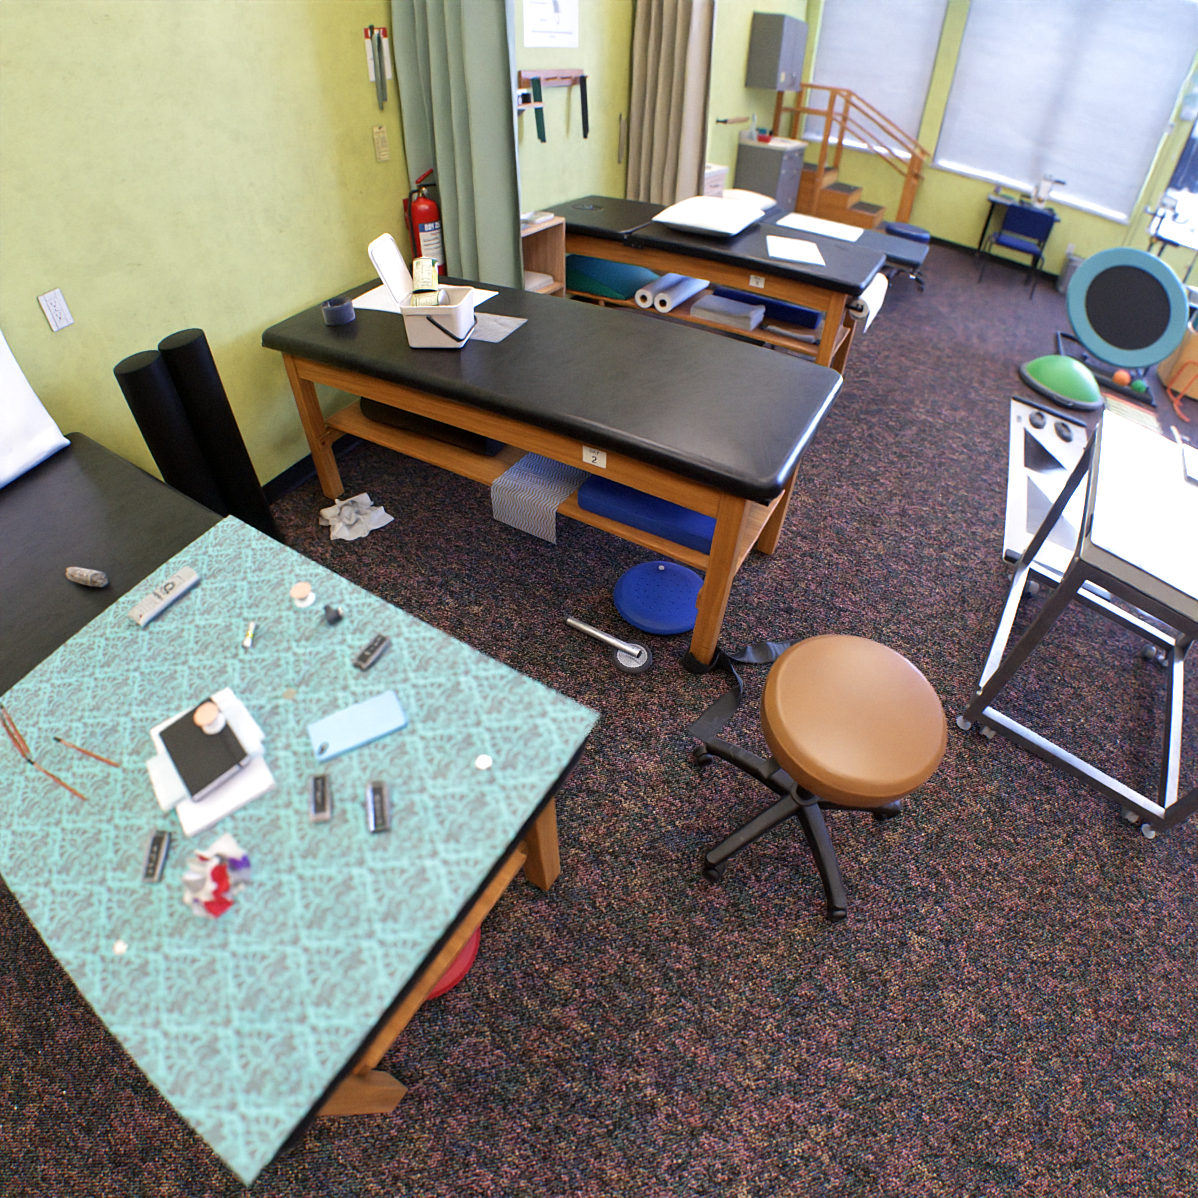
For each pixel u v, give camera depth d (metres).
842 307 2.541
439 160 2.185
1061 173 4.839
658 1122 1.103
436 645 1.023
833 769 1.092
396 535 2.358
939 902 1.419
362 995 0.651
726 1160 1.044
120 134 1.345
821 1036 1.216
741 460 1.410
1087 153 4.579
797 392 1.655
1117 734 1.748
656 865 1.516
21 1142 0.931
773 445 1.460
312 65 1.722
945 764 1.701
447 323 1.728
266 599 1.088
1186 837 1.478
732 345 1.856
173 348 1.566
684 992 1.298
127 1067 1.087
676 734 1.783
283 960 0.671
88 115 1.245
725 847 1.435
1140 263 3.532
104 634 1.019
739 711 1.838
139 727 0.888
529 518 2.041
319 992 0.649
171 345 1.574
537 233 2.952
